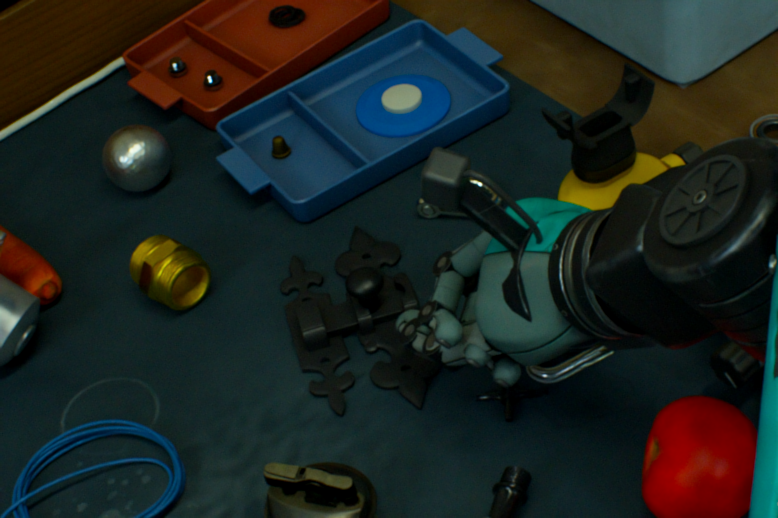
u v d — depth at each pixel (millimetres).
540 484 787
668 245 621
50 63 1056
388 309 874
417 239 925
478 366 754
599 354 839
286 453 825
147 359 888
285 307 895
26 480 828
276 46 1073
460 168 690
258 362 874
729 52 992
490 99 972
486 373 844
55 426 862
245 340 888
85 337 908
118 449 844
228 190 980
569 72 1018
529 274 709
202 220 964
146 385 874
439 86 1011
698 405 732
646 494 735
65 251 963
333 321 874
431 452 812
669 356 834
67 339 909
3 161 1036
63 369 892
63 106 1068
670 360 832
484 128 986
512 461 800
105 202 990
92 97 1070
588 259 678
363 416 836
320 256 927
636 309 670
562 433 808
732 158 617
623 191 679
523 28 1058
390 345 863
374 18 1068
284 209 960
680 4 939
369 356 865
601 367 835
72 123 1053
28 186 1013
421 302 888
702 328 673
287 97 1014
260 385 862
